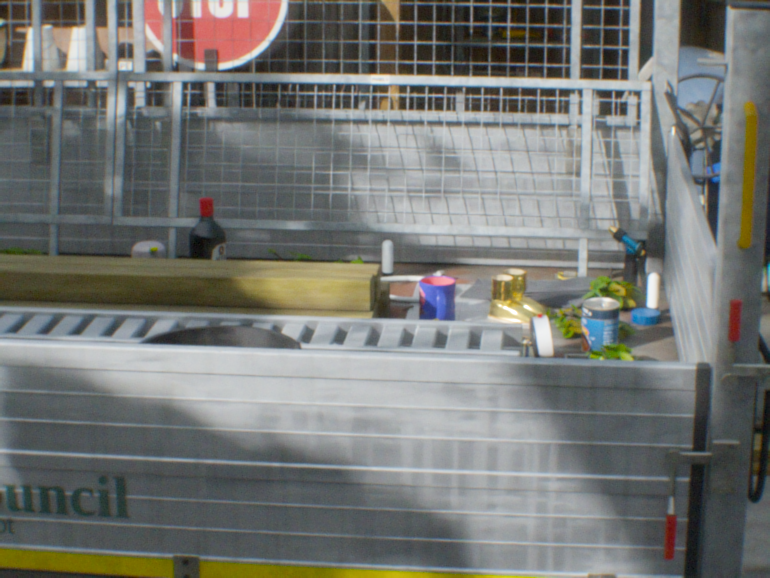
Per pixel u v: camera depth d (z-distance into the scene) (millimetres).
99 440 2765
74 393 2745
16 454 2783
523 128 4684
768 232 8905
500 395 2679
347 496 2750
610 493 2704
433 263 4821
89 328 3886
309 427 2724
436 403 2692
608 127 4660
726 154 2539
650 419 2666
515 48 9238
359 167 4757
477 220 4766
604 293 4363
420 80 4627
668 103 4566
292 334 3850
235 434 2739
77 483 2790
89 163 4829
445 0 9183
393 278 4628
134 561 2814
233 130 4762
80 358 2725
